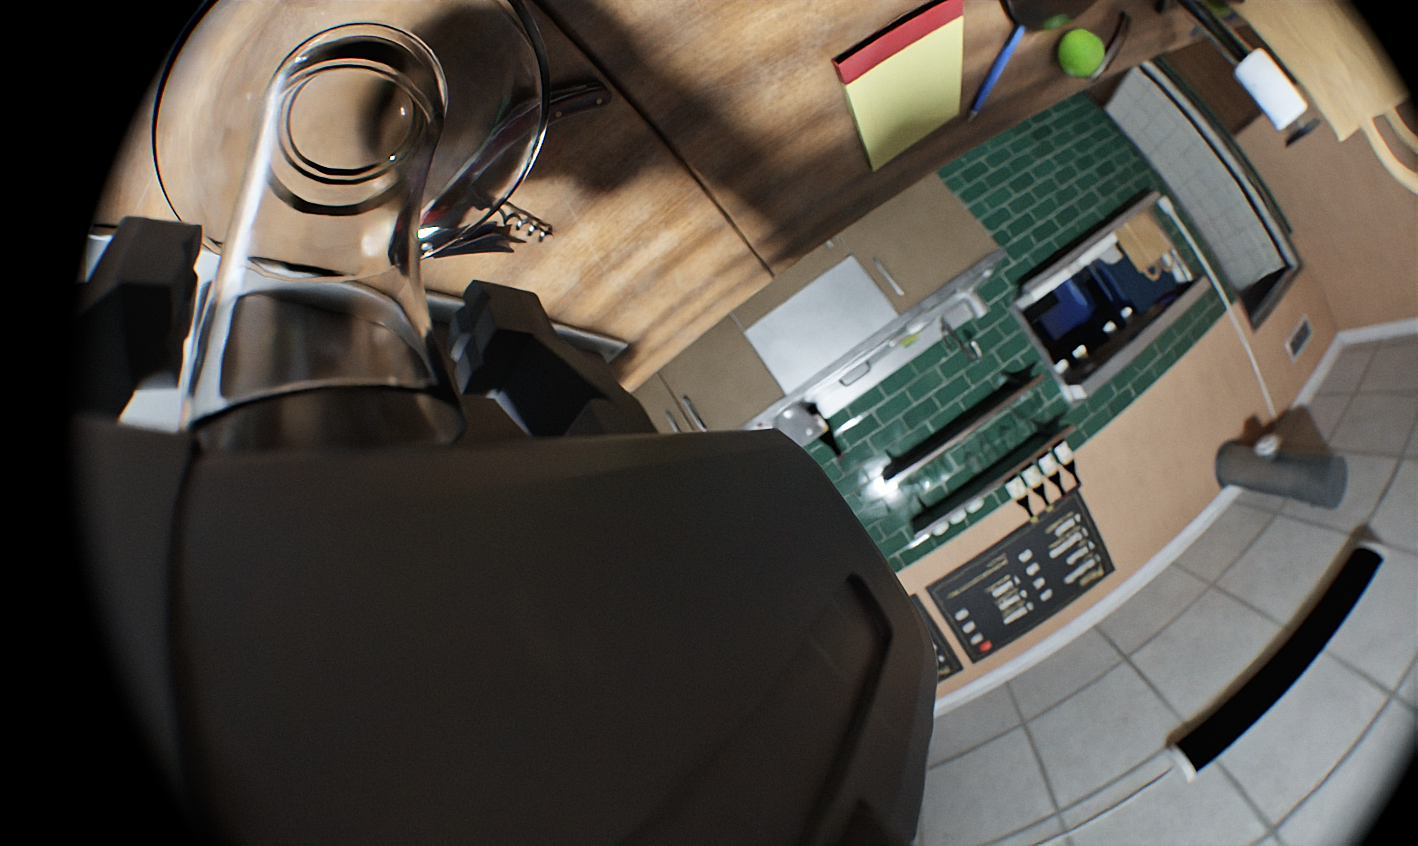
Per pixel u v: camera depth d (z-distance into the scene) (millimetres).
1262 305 1483
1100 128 1642
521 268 208
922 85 232
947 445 1760
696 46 141
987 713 1725
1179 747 726
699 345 1639
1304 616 633
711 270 353
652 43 128
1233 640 903
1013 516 1915
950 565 1998
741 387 1604
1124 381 1735
